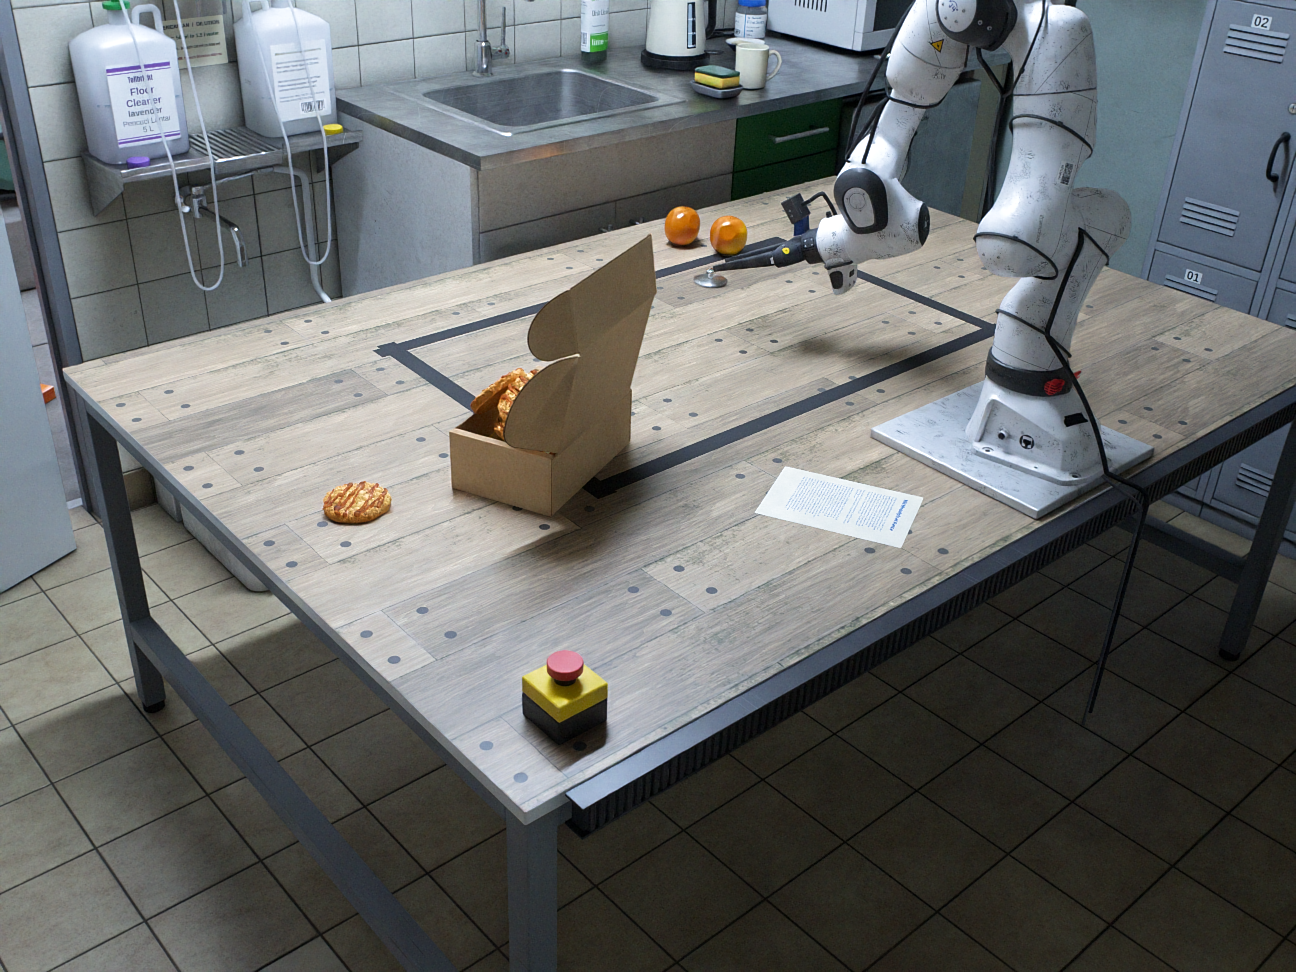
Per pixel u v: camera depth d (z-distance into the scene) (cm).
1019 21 174.7
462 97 309.9
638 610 161.6
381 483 186.0
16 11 250.8
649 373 220.7
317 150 303.9
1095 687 207.7
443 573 167.0
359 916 208.3
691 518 180.8
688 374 220.9
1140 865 223.9
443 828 225.5
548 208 281.9
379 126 285.3
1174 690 265.8
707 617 160.8
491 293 248.9
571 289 162.4
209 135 283.0
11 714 246.7
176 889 211.7
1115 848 227.2
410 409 206.1
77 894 210.1
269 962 200.1
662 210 305.3
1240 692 266.1
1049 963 205.3
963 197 386.6
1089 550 310.8
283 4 276.0
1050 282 188.4
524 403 167.1
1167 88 343.8
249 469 188.0
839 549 175.3
